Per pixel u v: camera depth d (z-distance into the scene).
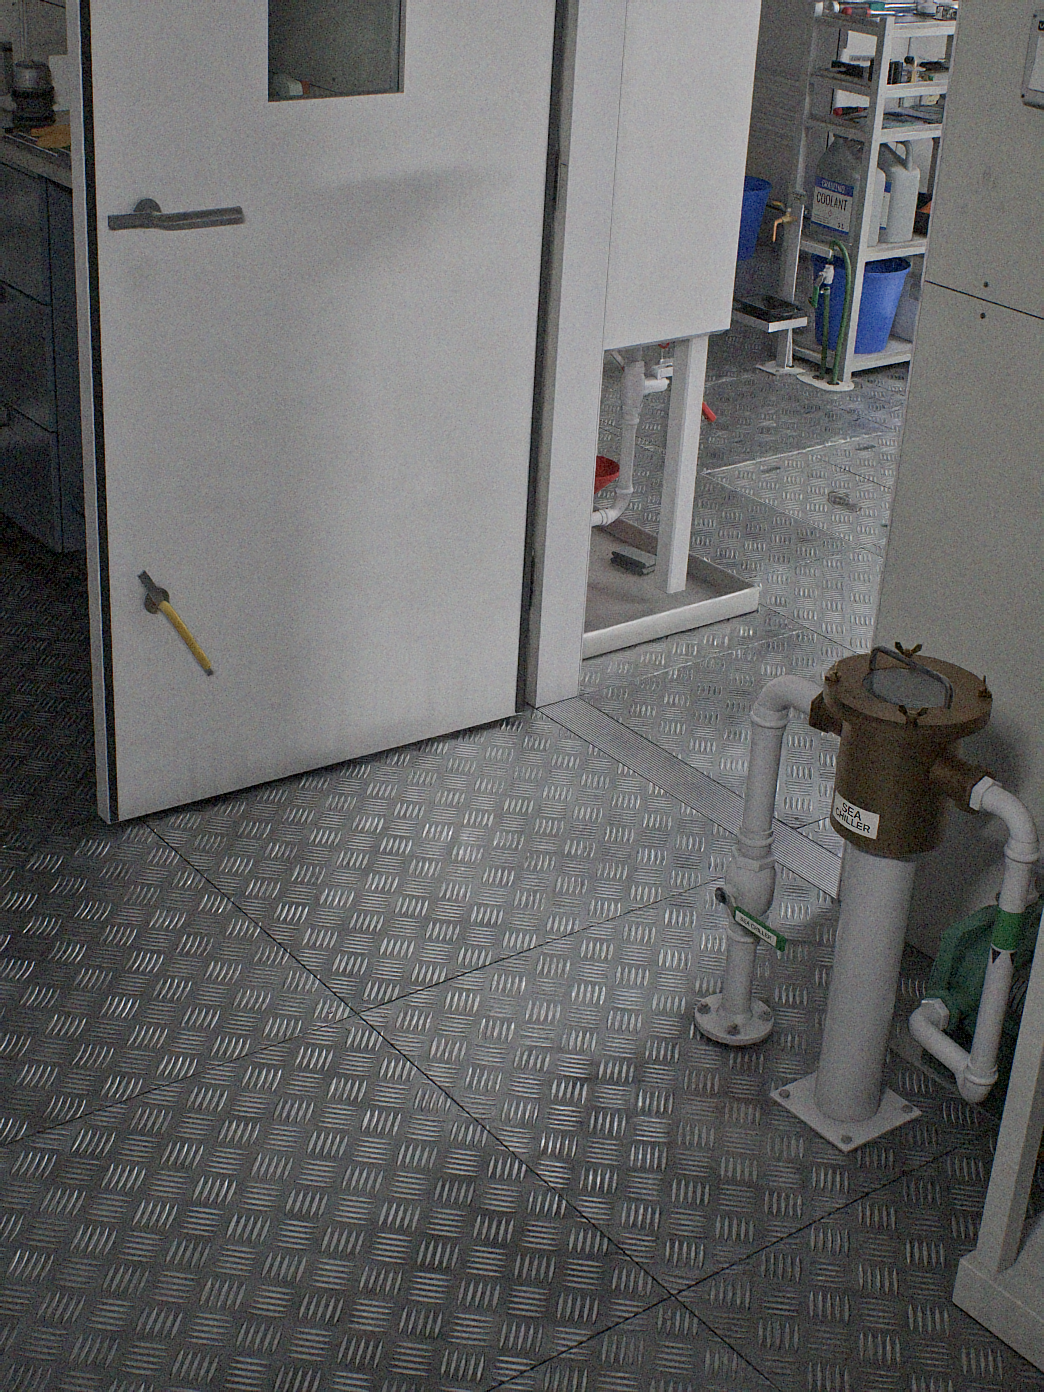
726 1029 3.026
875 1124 2.860
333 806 3.604
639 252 3.898
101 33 2.935
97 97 2.969
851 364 6.001
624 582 4.544
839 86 5.755
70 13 2.923
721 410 5.724
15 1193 2.646
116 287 3.105
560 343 3.674
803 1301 2.542
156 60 3.000
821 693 2.727
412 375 3.487
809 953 3.257
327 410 3.414
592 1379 2.406
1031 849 2.500
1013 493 2.910
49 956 3.139
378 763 3.755
